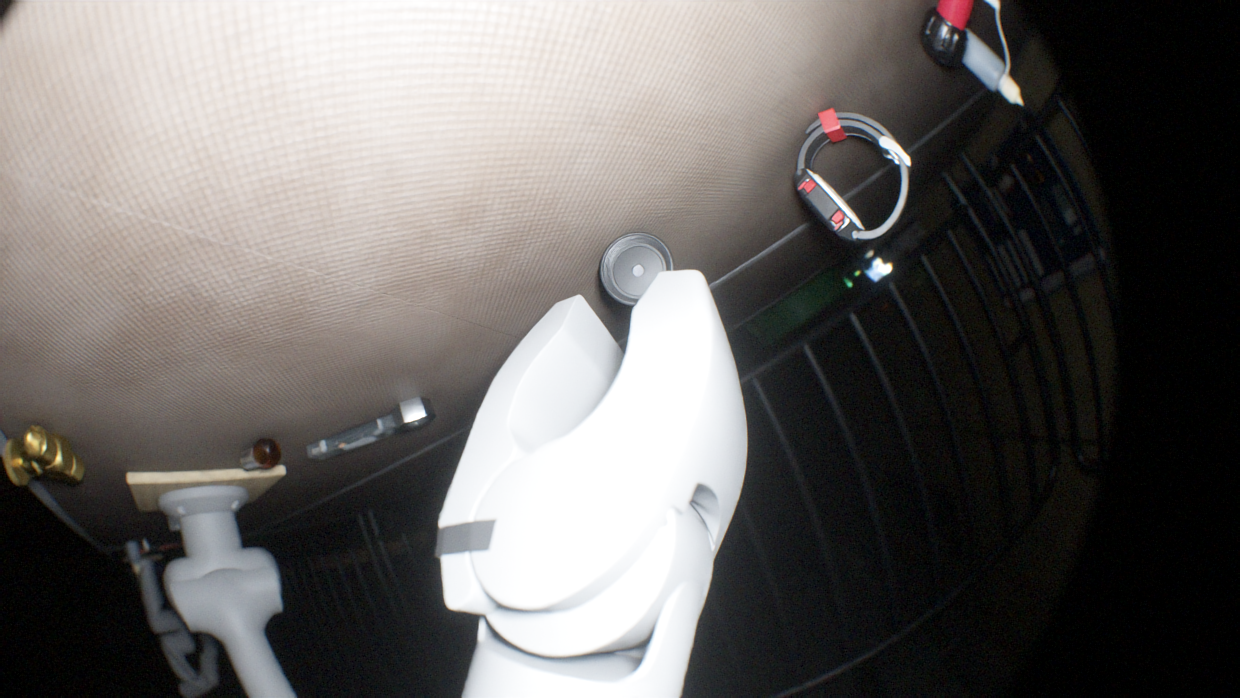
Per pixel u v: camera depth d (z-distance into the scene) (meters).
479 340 0.221
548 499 0.083
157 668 3.640
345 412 0.237
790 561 7.623
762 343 1.757
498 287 0.174
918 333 0.496
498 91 0.081
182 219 0.066
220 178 0.064
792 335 6.177
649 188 0.146
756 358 10.115
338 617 10.414
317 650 8.768
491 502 0.094
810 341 0.649
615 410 0.088
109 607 3.531
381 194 0.096
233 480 0.245
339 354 0.166
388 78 0.066
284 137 0.066
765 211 0.218
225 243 0.081
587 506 0.075
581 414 0.145
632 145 0.117
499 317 0.204
